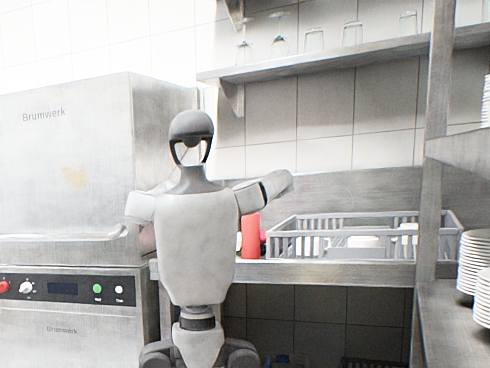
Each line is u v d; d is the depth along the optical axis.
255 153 2.233
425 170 1.203
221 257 1.342
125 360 1.903
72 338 1.998
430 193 1.209
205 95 2.280
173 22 2.275
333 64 1.892
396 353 2.143
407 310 2.088
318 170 2.129
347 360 2.119
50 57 2.603
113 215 1.798
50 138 1.850
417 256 1.251
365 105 1.998
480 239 1.026
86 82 1.734
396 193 1.999
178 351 1.431
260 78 2.074
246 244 1.681
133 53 2.393
